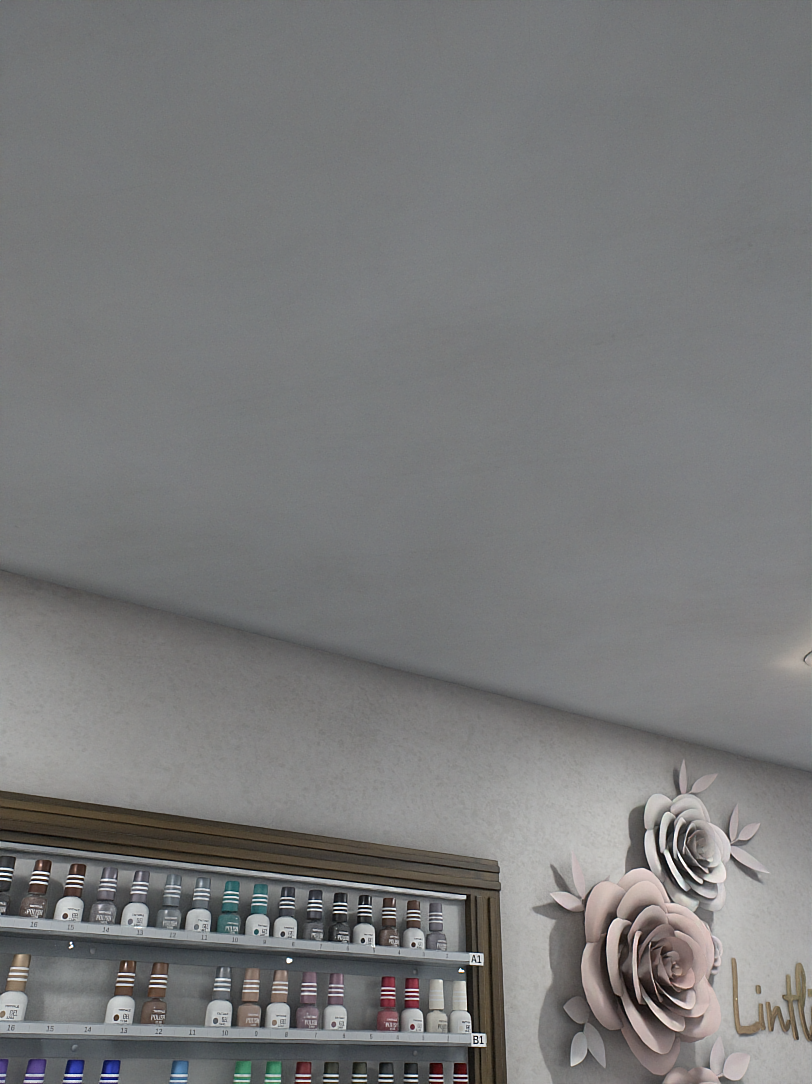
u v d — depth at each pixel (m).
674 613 1.148
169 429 0.821
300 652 1.248
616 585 1.081
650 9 0.486
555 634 1.210
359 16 0.491
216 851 1.030
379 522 0.960
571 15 0.489
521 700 1.437
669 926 1.261
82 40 0.505
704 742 1.616
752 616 1.152
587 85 0.524
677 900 1.368
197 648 1.164
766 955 1.481
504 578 1.069
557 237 0.622
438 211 0.604
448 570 1.053
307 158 0.570
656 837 1.448
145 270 0.654
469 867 1.211
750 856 1.545
